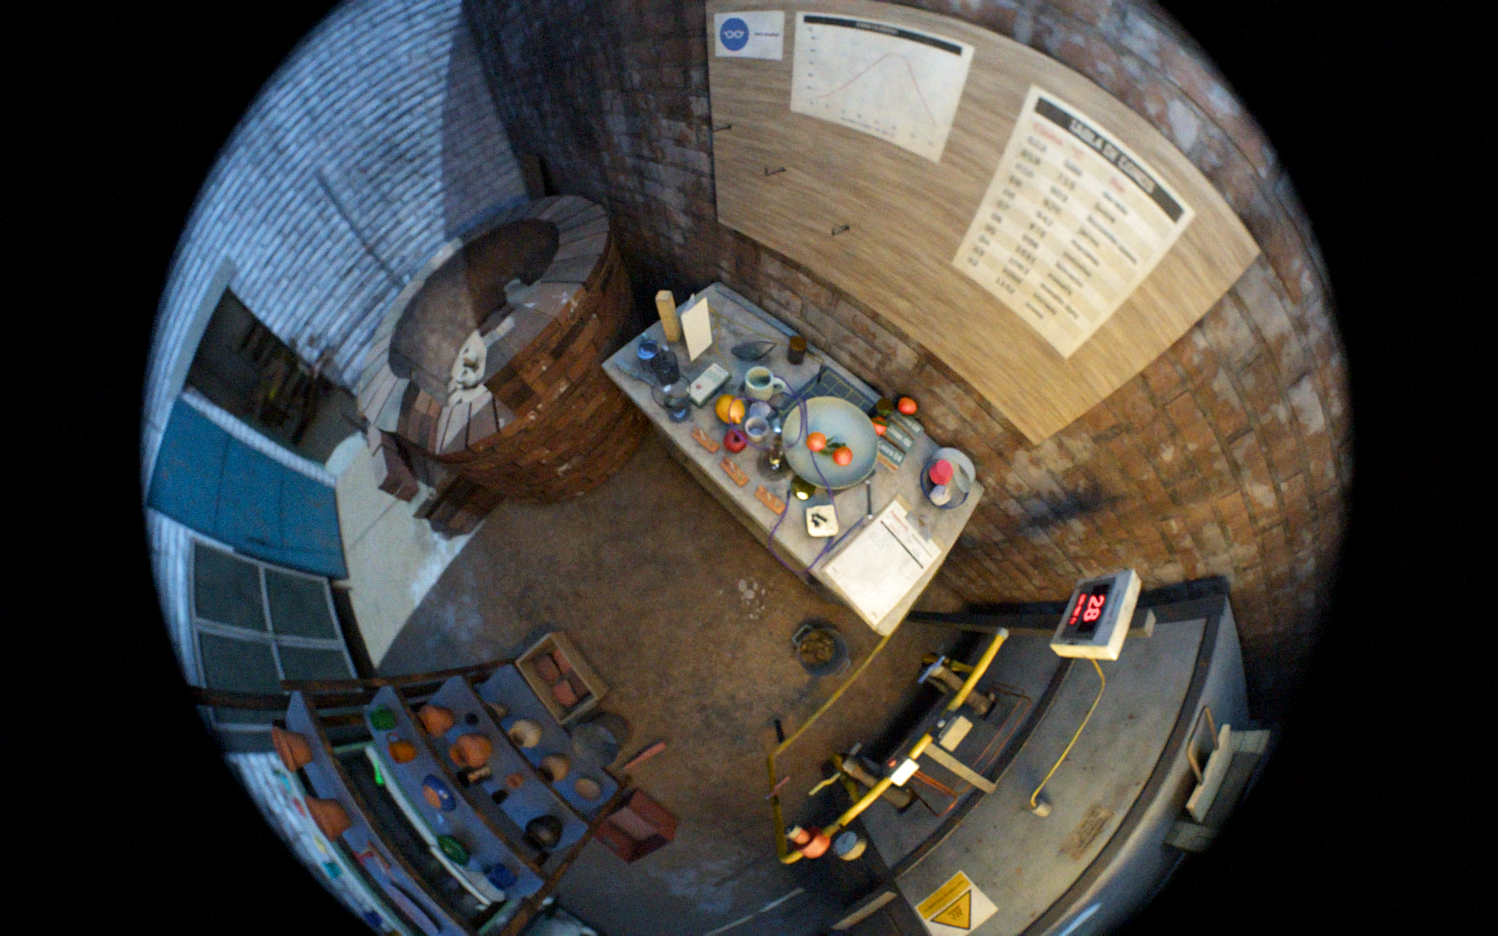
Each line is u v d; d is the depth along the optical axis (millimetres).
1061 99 162
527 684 1271
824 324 1016
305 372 1713
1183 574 369
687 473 1856
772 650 1511
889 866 448
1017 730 604
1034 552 898
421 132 894
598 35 488
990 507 967
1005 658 930
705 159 787
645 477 1846
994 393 677
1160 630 363
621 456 1817
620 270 1308
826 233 721
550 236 1338
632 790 1175
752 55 408
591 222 1177
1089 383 450
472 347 1571
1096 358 410
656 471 1860
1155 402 343
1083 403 486
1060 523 736
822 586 1319
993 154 322
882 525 889
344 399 2150
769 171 674
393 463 1135
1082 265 333
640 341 1132
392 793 561
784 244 846
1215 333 166
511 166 1670
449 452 1019
